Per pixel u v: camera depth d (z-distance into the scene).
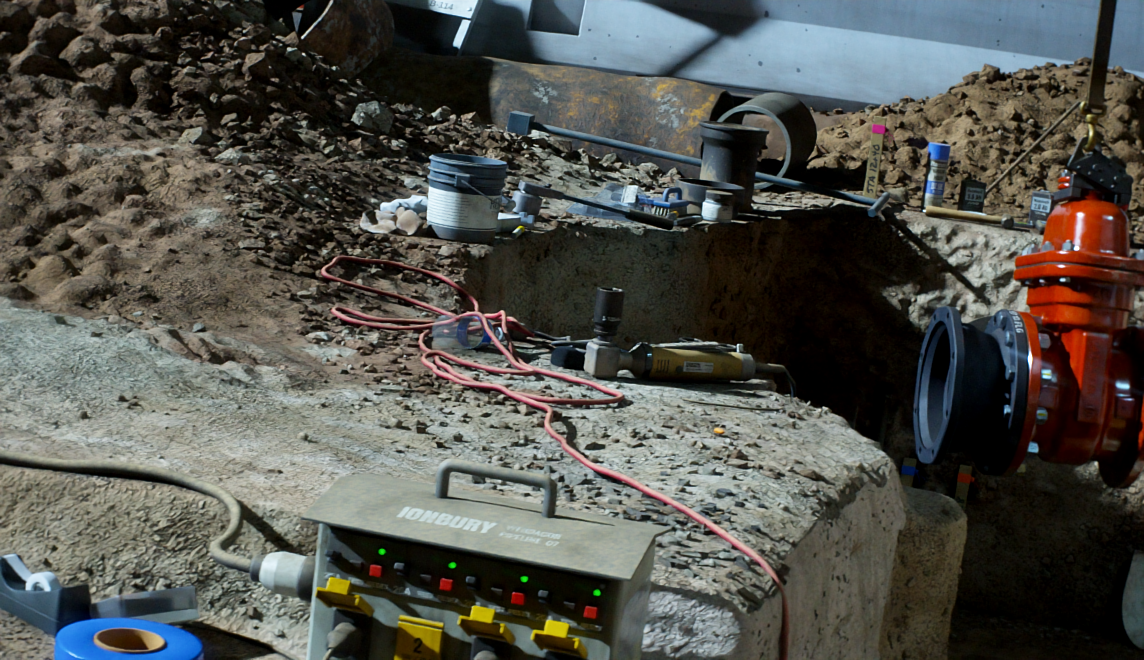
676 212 6.028
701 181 6.379
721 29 7.960
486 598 2.381
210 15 6.261
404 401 3.609
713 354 4.169
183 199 4.828
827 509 3.365
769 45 7.925
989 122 7.272
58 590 2.672
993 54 7.891
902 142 7.279
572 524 2.434
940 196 6.646
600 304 4.070
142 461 2.973
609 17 7.993
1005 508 6.373
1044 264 4.989
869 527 3.585
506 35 7.968
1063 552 6.324
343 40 7.361
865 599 3.566
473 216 5.013
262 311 4.318
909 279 6.452
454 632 2.401
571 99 7.338
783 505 3.237
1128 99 7.403
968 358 4.958
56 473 2.891
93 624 2.528
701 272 5.871
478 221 5.021
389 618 2.419
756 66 7.885
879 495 3.659
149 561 2.825
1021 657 5.989
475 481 3.162
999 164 7.104
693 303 5.851
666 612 2.680
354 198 5.350
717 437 3.633
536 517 2.445
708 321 6.022
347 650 2.382
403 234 5.017
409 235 5.035
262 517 2.804
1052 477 6.356
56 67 5.704
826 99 7.824
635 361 4.111
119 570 2.832
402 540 2.400
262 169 5.173
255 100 5.894
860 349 6.494
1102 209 4.977
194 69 5.848
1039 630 6.280
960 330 4.963
